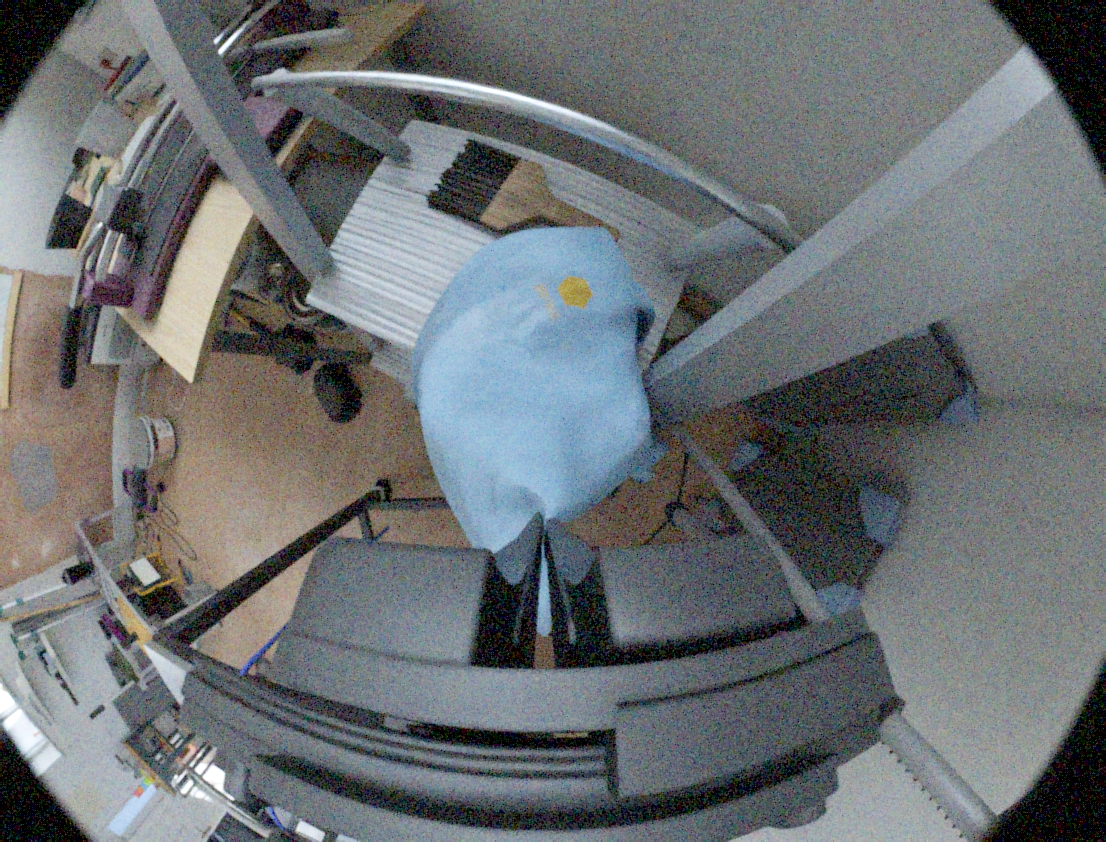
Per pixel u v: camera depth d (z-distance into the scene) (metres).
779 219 0.126
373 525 1.087
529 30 0.271
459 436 0.173
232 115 0.109
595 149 0.508
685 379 0.213
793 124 0.249
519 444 0.157
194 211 0.243
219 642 1.178
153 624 0.686
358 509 0.839
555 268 0.236
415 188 0.314
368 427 1.055
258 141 0.144
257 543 1.103
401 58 0.295
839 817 0.177
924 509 0.437
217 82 0.079
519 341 0.228
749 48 0.181
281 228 0.234
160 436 0.944
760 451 0.954
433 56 0.355
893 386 0.481
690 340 0.200
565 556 0.084
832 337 0.112
